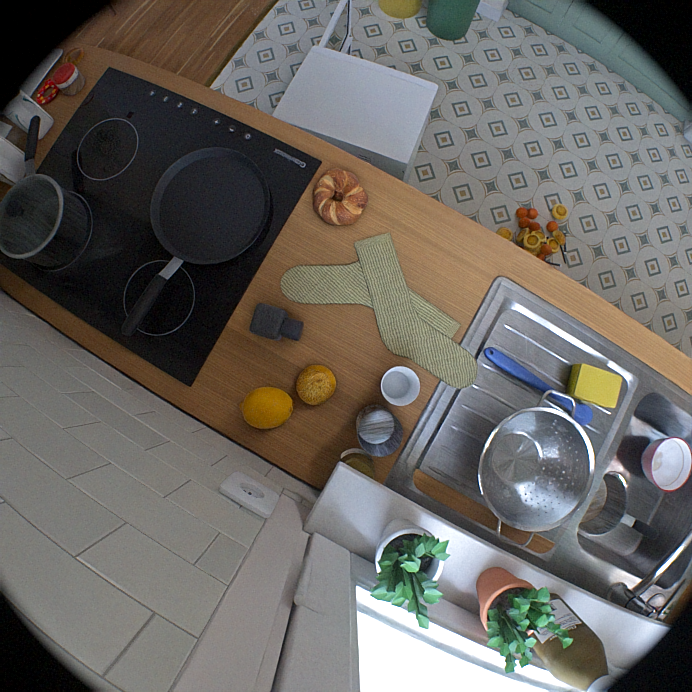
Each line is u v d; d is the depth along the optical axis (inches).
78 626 7.61
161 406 26.05
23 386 16.79
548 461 26.29
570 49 67.04
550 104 66.15
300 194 28.27
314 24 66.99
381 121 42.85
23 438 13.17
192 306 27.74
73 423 16.71
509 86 66.31
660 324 63.76
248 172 28.17
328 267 28.00
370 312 28.01
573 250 64.46
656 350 27.91
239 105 28.96
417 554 15.88
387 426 27.45
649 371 27.65
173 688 7.61
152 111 28.70
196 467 20.14
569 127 65.88
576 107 66.17
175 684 7.76
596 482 27.22
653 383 27.66
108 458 15.79
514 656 17.17
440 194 64.94
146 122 28.64
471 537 20.31
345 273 27.98
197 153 27.88
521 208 63.46
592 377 26.51
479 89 66.22
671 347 27.93
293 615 12.85
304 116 42.52
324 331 27.92
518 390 27.86
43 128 28.11
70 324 27.90
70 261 27.96
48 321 27.91
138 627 8.75
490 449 26.63
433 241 28.33
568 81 66.52
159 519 13.89
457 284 28.15
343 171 27.49
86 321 27.68
